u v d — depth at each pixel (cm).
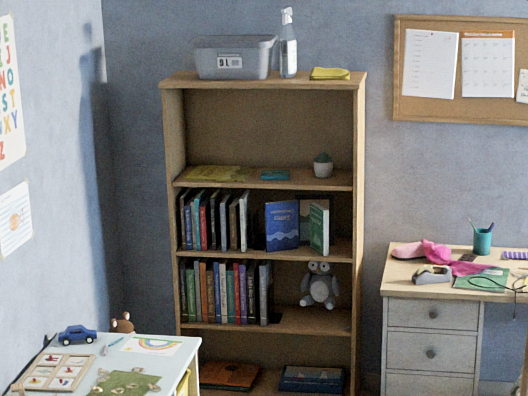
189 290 446.2
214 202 427.1
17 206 357.2
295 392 460.7
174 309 484.1
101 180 442.1
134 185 459.0
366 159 431.2
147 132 446.0
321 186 409.6
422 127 419.6
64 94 391.8
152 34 424.7
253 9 411.1
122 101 441.5
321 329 440.9
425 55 404.2
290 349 478.4
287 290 464.8
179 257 443.1
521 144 413.7
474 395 409.0
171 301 482.5
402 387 414.4
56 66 381.2
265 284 436.8
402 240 444.7
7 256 352.4
